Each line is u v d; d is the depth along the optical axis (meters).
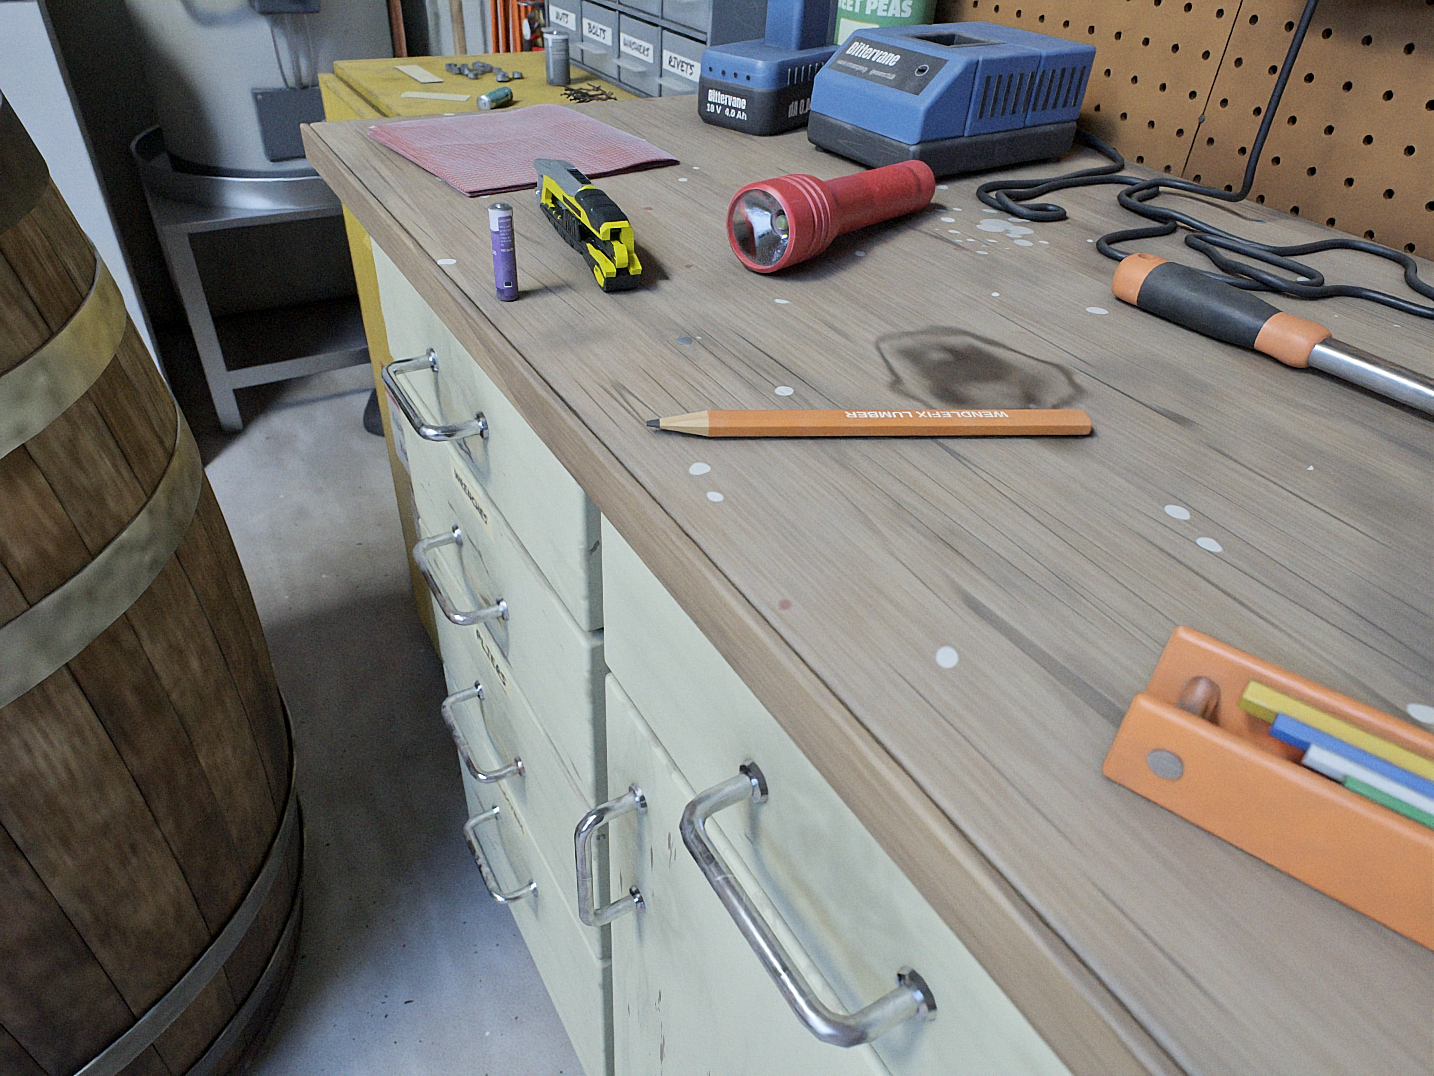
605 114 0.742
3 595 0.567
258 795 0.863
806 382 0.393
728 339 0.423
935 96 0.593
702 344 0.417
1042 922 0.200
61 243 0.634
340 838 1.234
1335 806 0.197
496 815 0.919
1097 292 0.493
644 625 0.423
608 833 0.623
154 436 0.706
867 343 0.427
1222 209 0.625
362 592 1.625
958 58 0.595
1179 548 0.312
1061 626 0.277
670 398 0.376
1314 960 0.196
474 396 0.567
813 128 0.675
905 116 0.605
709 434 0.349
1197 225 0.573
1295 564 0.308
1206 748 0.210
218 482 1.864
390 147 0.630
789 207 0.456
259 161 1.833
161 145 2.061
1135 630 0.278
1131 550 0.310
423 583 1.378
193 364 2.249
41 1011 0.679
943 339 0.435
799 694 0.257
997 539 0.311
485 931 1.142
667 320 0.436
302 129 0.669
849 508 0.321
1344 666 0.270
